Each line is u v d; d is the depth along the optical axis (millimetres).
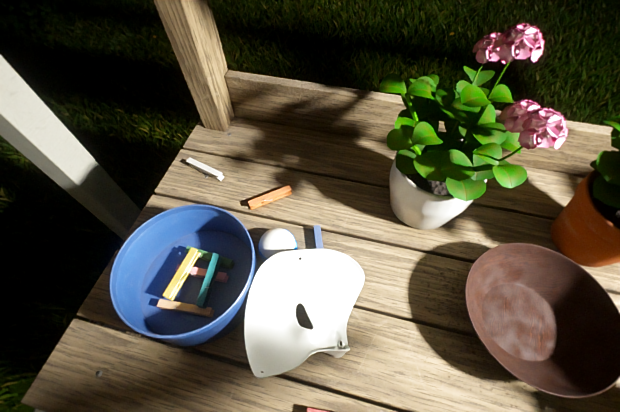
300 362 351
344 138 597
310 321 419
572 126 481
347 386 378
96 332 415
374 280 448
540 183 535
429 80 374
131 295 407
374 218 502
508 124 332
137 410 368
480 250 470
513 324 411
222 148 586
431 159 377
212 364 393
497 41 296
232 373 387
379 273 454
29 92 717
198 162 551
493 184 535
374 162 564
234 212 512
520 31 278
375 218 502
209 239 477
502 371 385
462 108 384
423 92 365
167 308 411
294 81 547
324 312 418
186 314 418
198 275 436
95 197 956
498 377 381
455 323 416
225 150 584
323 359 394
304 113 584
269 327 382
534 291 434
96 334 413
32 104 729
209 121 595
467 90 342
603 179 380
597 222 384
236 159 580
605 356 361
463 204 411
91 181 930
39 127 754
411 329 412
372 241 491
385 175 548
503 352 390
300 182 542
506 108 338
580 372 361
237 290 435
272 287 397
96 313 428
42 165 839
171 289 409
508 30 287
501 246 419
